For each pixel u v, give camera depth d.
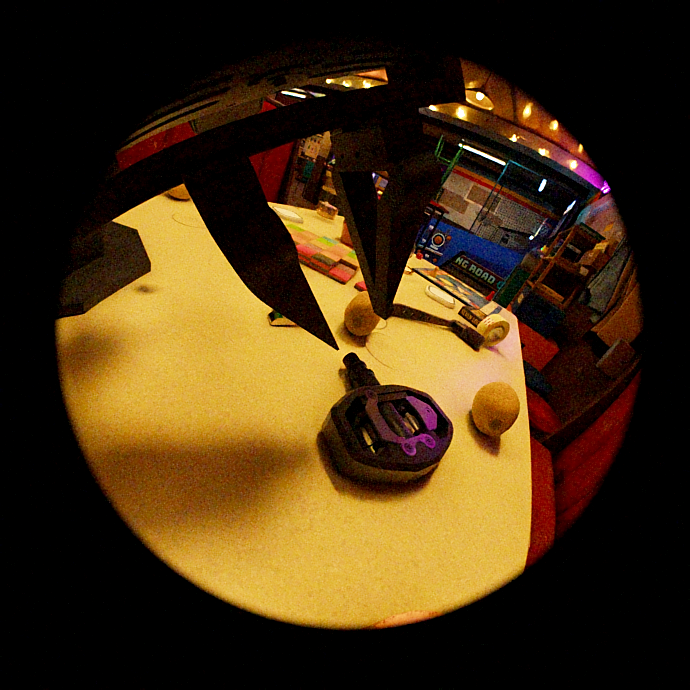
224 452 0.131
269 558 0.100
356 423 0.181
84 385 0.120
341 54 0.066
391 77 0.103
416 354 0.309
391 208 0.097
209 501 0.109
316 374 0.210
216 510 0.107
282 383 0.187
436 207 3.014
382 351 0.282
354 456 0.137
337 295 0.355
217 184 0.065
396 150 0.087
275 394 0.177
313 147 9.161
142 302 0.191
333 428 0.151
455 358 0.346
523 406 0.314
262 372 0.188
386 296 0.128
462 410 0.252
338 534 0.120
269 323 0.240
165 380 0.149
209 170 0.063
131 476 0.101
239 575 0.090
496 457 0.214
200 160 0.063
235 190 0.068
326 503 0.131
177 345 0.174
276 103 0.901
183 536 0.092
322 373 0.214
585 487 0.558
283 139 0.072
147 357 0.155
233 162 0.065
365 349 0.271
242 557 0.096
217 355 0.183
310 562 0.105
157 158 0.056
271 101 0.880
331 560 0.109
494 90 2.742
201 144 0.059
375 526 0.130
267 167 1.035
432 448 0.162
